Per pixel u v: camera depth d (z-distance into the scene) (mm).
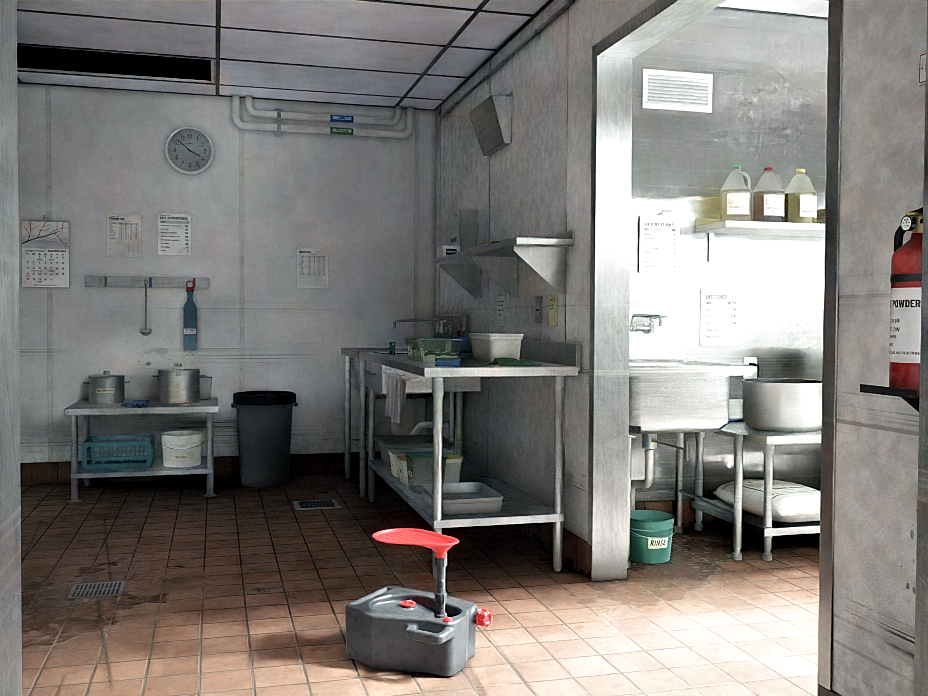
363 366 5654
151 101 6144
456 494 4344
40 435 6026
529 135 4670
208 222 6260
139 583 3828
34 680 2802
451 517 3946
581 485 4015
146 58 5392
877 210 2217
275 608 3508
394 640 2881
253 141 6321
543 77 4470
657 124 4805
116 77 5775
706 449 4932
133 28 4801
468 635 2970
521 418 4801
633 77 4764
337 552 4352
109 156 6086
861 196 2272
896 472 2157
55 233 5998
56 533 4702
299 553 4329
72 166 6030
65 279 6021
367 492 5855
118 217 6109
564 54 4201
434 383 3874
